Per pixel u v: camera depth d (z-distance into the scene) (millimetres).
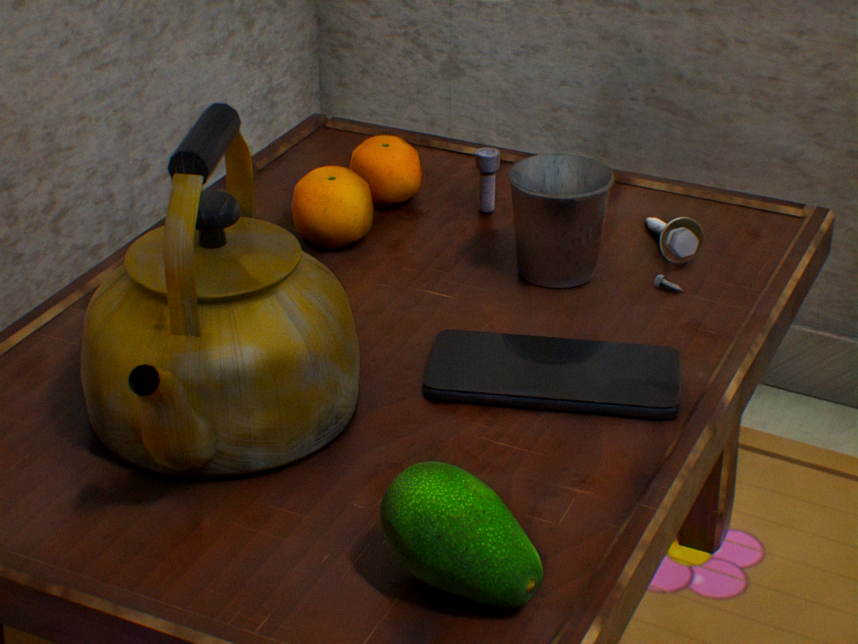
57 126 1234
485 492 742
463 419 895
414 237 1100
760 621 1163
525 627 737
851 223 1366
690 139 1406
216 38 1399
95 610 747
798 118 1347
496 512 736
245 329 817
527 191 998
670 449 862
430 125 1536
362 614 745
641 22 1379
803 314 1429
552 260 1021
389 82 1537
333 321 849
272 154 1219
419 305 1013
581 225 1007
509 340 956
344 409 868
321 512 816
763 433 1385
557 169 1054
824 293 1409
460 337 959
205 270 829
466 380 915
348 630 735
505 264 1064
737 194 1153
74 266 1295
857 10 1281
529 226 1015
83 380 861
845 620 1164
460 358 937
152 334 817
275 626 737
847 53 1301
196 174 795
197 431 795
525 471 849
